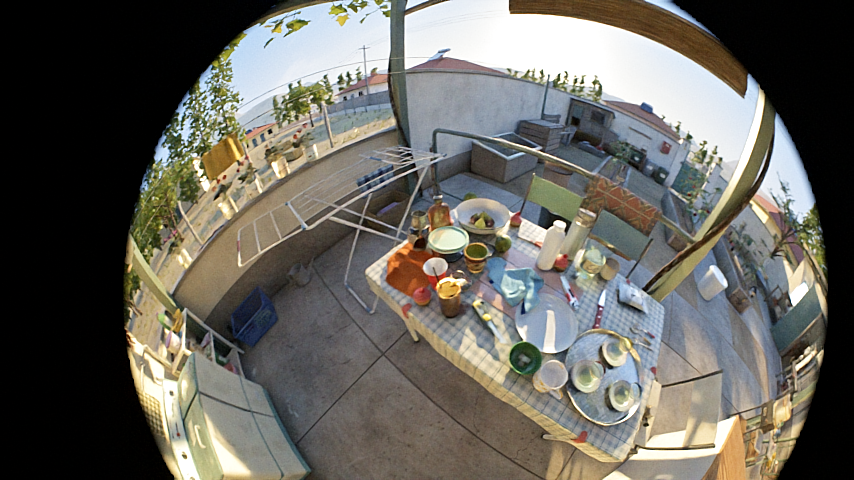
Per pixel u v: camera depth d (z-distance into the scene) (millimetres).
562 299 773
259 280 1327
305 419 1005
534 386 586
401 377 1275
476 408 1196
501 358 639
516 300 743
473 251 830
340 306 1541
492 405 1210
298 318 1440
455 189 2610
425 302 707
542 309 743
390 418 1116
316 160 1255
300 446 881
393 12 523
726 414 915
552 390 546
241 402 632
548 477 937
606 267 791
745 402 889
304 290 1606
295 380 1148
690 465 415
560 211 1255
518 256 888
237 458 312
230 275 1010
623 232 1058
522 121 3004
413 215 791
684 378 1248
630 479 691
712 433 357
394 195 2213
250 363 1125
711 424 392
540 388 555
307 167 1224
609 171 2699
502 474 958
